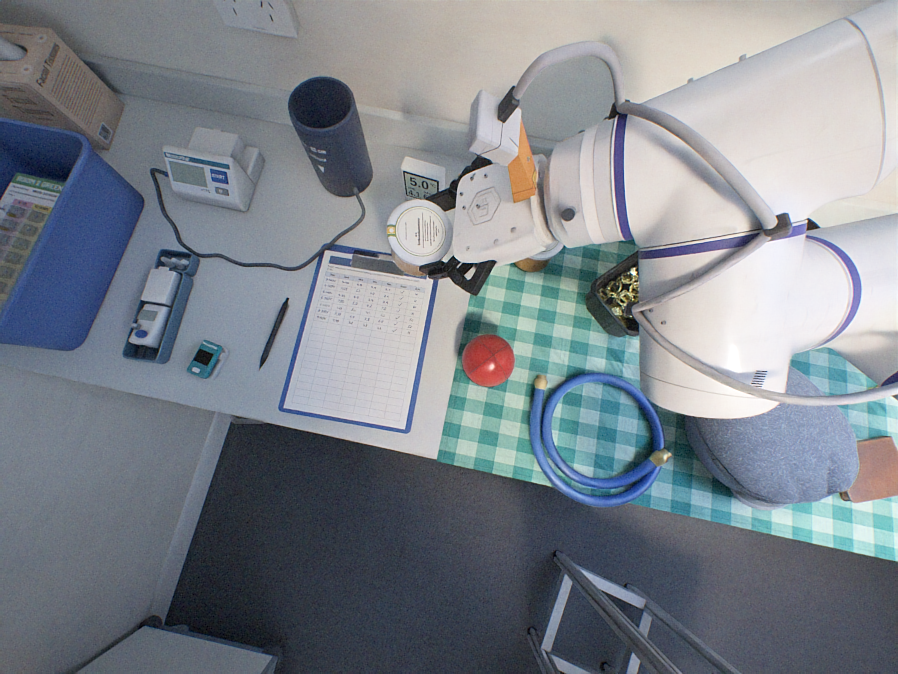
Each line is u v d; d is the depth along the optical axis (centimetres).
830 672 125.0
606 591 117.0
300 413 52.8
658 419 51.9
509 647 125.3
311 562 130.2
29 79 50.1
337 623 126.1
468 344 49.6
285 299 56.8
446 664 123.9
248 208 60.2
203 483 131.4
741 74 19.2
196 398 53.3
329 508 134.2
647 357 28.0
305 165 62.2
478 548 132.0
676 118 20.9
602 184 24.3
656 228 24.1
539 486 136.9
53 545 82.8
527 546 132.3
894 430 53.6
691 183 21.3
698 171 20.9
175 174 56.1
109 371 54.0
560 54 18.3
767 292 21.3
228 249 58.6
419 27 45.0
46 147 52.9
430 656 124.4
